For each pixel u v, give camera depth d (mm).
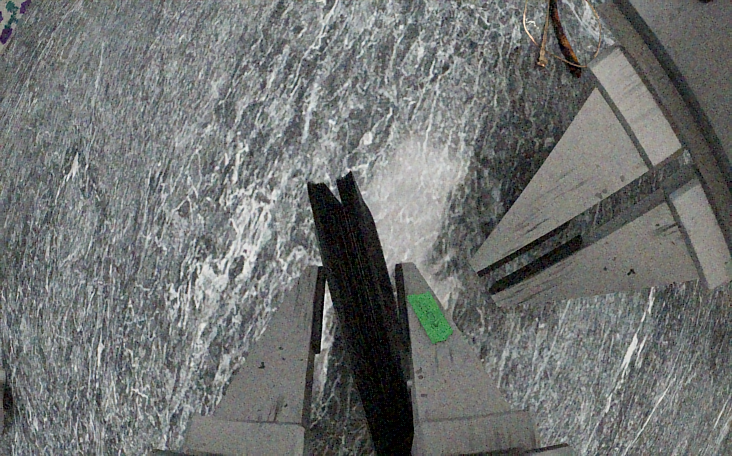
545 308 203
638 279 90
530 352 202
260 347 112
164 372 215
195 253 218
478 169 210
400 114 215
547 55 212
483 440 83
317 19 223
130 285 220
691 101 57
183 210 220
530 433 83
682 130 70
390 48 218
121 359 218
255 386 101
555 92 210
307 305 125
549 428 198
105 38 235
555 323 202
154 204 222
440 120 214
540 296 111
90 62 234
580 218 205
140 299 219
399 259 210
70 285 224
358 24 221
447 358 106
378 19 220
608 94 78
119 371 217
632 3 56
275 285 214
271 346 112
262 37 224
